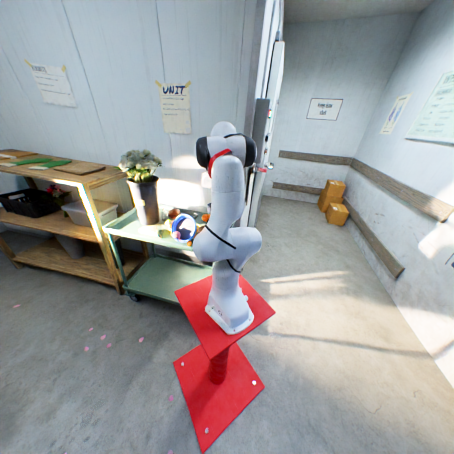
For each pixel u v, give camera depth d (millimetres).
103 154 1541
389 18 2590
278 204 3770
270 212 3426
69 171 1292
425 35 2308
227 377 1220
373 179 2573
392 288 1910
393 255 1962
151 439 1002
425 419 1166
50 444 989
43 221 1579
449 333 1374
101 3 1074
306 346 1432
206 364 1274
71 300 1639
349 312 1717
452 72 1800
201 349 1351
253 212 2229
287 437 1038
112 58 1183
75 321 1486
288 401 1155
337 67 2891
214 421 1054
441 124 1759
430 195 1693
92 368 1237
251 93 1084
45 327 1443
